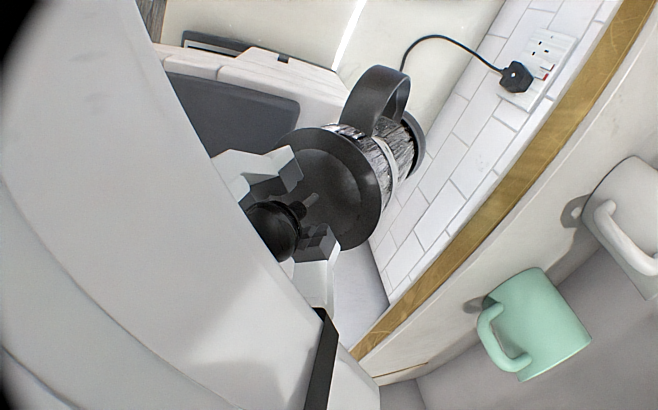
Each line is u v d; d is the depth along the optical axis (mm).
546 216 150
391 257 647
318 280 107
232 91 187
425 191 561
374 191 123
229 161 64
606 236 113
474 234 164
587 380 229
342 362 90
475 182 436
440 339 286
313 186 131
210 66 183
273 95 212
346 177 123
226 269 50
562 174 122
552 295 184
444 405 425
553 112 119
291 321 68
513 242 160
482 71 437
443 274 185
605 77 91
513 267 192
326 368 73
